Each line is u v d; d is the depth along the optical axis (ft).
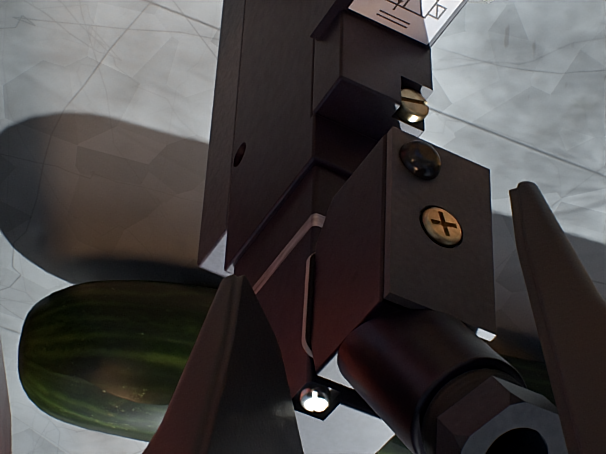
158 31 1.024
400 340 0.593
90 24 1.021
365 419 0.658
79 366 1.102
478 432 0.539
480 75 1.041
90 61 1.043
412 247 0.624
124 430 1.126
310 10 0.821
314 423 0.661
